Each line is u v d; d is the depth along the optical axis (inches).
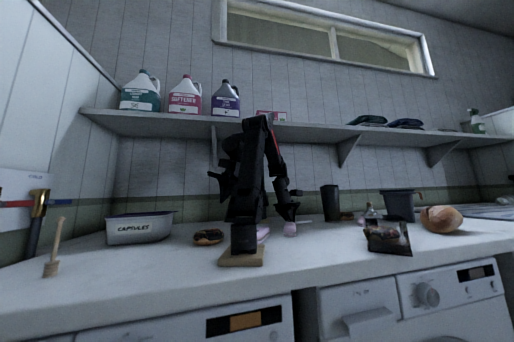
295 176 42.30
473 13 69.80
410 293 16.16
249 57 46.11
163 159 36.22
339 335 14.28
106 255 16.51
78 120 25.11
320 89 49.44
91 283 11.11
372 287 15.42
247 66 45.41
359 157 47.82
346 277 12.80
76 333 10.83
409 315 15.70
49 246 20.50
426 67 64.56
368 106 52.35
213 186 37.43
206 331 11.98
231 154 21.45
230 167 19.57
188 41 42.95
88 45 37.33
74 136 24.46
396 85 57.03
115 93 33.51
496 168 52.62
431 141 47.46
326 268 12.59
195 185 36.64
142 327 11.26
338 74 52.15
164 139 37.05
